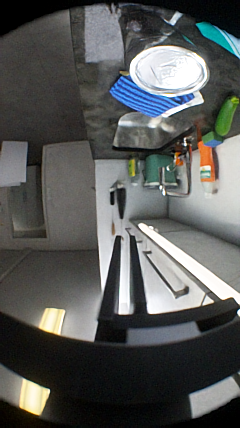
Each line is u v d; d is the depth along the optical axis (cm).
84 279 177.5
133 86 18.0
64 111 128.8
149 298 56.5
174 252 39.5
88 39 6.1
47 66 46.8
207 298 20.5
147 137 75.2
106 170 94.7
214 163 50.6
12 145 172.8
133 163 87.5
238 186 38.7
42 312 105.7
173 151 66.0
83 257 248.8
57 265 213.1
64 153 241.6
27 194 363.4
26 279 160.1
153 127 72.6
